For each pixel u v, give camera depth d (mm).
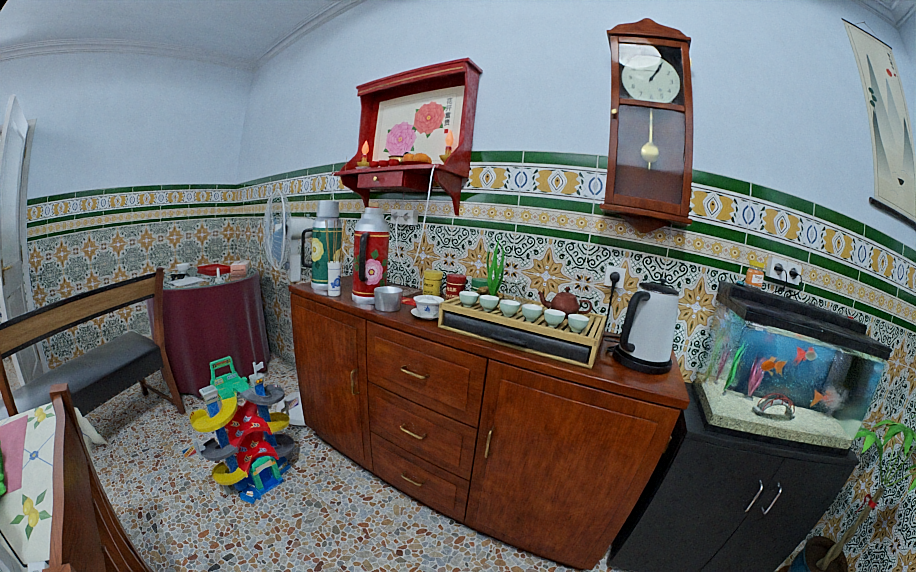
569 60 934
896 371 402
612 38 727
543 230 1125
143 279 1013
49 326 454
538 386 781
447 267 1353
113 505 558
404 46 1252
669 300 704
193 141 1815
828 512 571
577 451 753
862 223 478
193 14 948
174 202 1832
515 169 1129
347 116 1507
